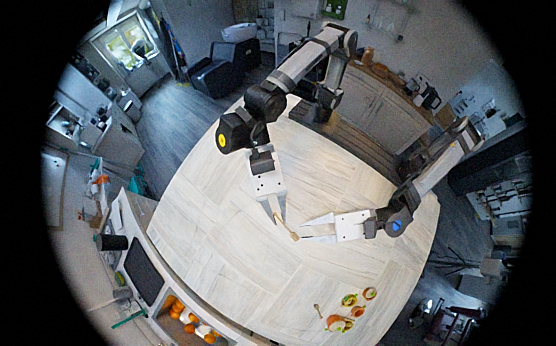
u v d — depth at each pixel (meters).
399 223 0.242
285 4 0.863
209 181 0.569
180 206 0.528
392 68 0.974
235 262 0.468
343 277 0.450
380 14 0.537
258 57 2.037
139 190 1.107
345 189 0.567
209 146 0.622
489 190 0.877
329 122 0.608
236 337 0.335
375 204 0.547
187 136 1.719
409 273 0.422
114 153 1.046
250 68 2.129
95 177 0.480
